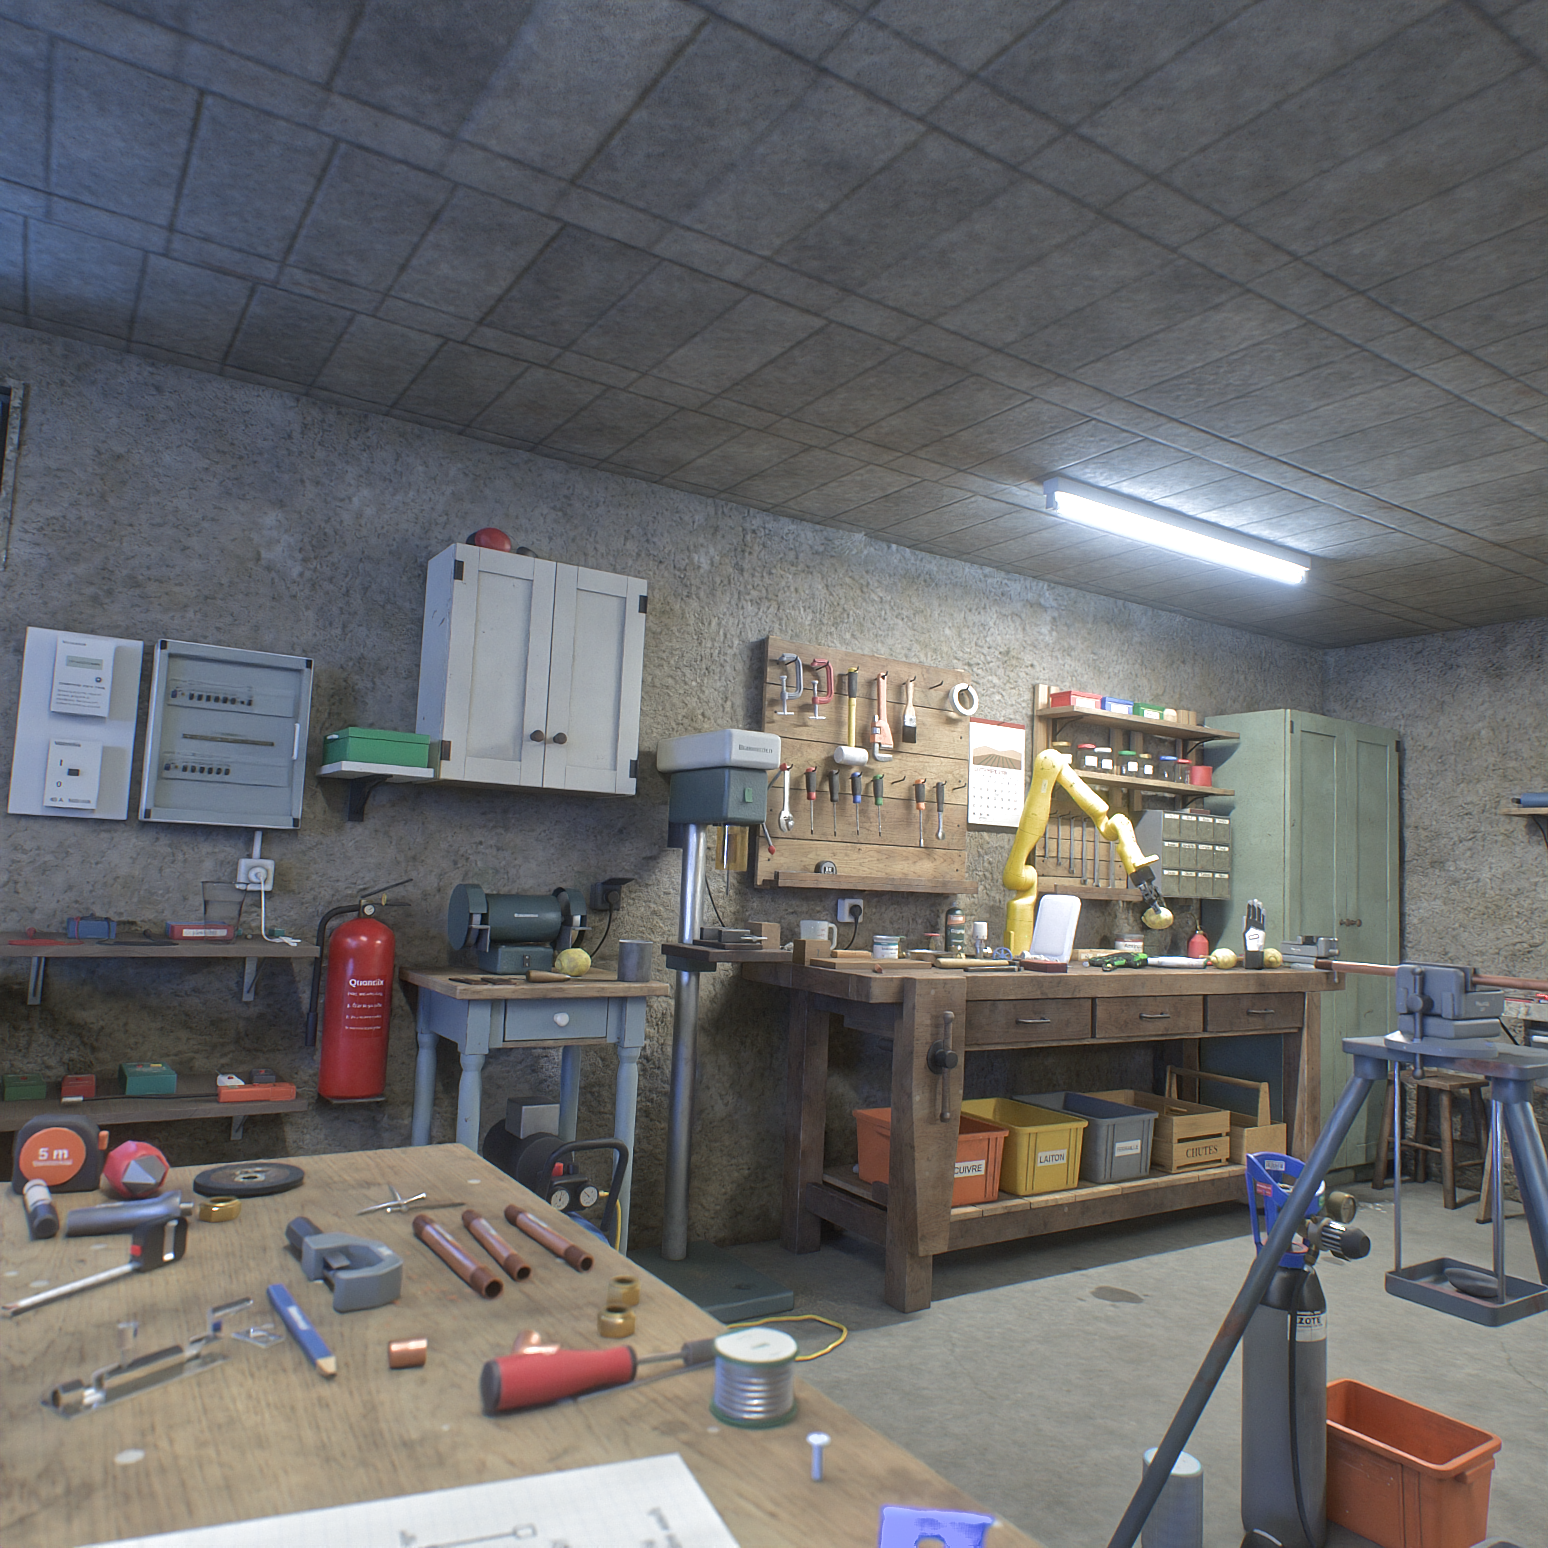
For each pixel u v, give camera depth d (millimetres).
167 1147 2691
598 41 1631
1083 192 1932
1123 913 4527
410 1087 2999
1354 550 3822
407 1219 1051
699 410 2915
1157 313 2322
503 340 2575
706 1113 3465
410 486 3081
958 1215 3157
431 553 3099
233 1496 586
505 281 2314
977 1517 370
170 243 2228
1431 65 1603
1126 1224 3923
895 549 3989
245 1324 801
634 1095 2846
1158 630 4725
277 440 2900
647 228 2100
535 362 2680
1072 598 4454
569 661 3033
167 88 1774
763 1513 593
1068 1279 3342
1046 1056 4244
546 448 3229
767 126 1799
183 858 2738
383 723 3013
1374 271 2132
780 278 2254
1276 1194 2059
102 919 2527
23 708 2555
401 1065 2994
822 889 3734
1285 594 4412
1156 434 2934
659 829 3429
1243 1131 3894
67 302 2490
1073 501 3340
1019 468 3215
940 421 2914
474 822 3129
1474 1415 2567
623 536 3413
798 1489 618
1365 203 1926
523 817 3202
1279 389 2643
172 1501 579
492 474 3204
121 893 2662
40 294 2459
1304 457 3041
